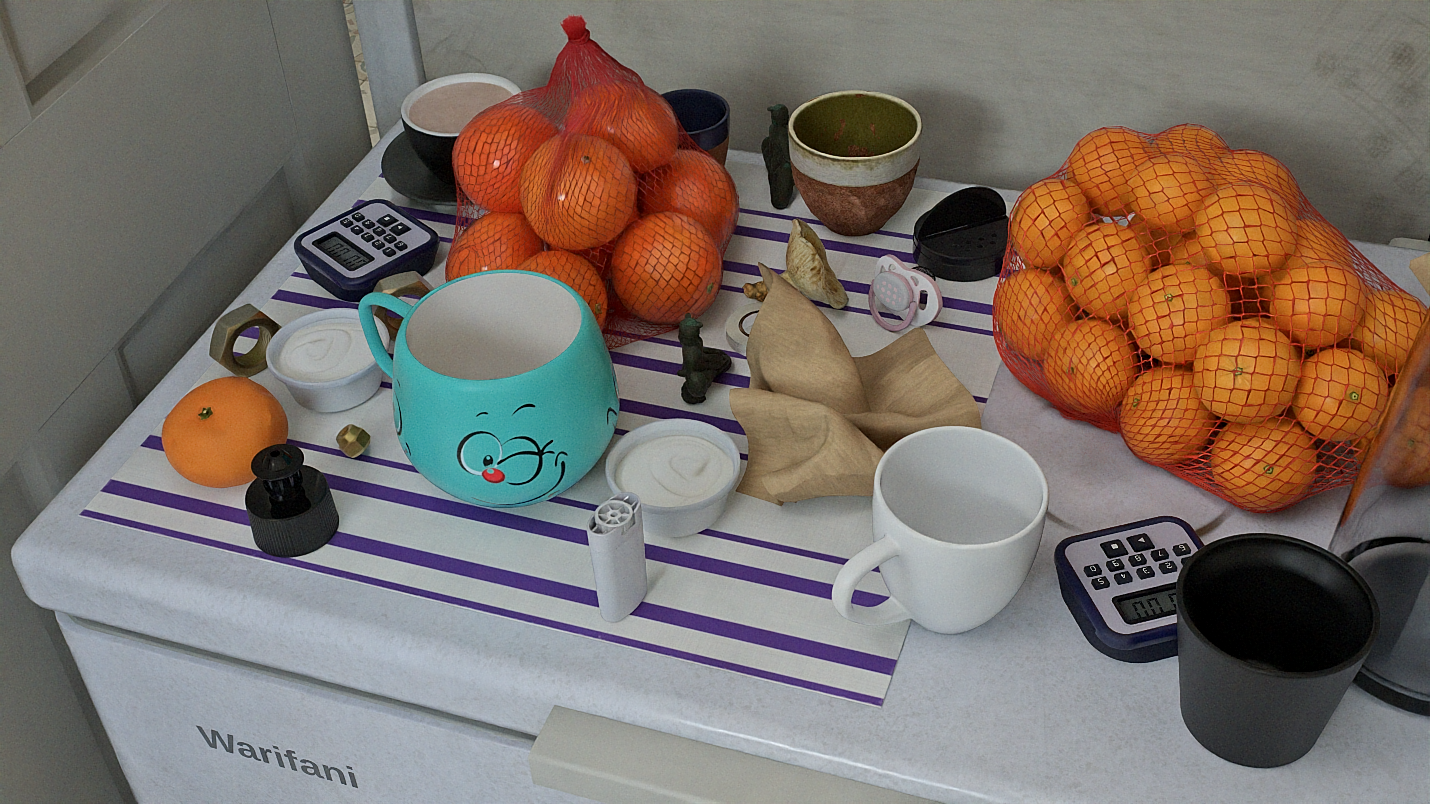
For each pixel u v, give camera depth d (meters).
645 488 0.934
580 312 0.930
